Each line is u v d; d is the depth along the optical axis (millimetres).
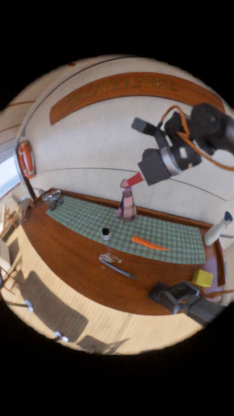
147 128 104
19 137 453
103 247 367
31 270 636
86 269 279
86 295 188
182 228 425
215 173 216
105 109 238
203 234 359
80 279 239
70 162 511
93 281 241
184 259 278
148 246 348
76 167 522
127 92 143
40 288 472
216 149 54
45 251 305
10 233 998
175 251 322
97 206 597
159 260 303
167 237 392
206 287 106
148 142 300
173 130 101
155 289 193
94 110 248
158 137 127
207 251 263
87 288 213
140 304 161
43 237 368
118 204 573
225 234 324
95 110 247
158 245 363
